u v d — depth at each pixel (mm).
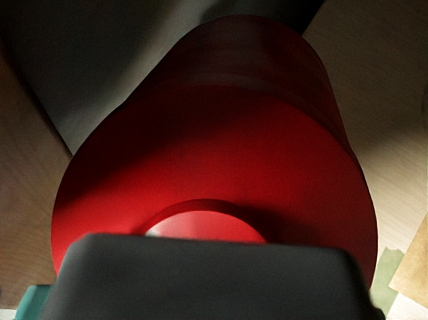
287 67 274
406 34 497
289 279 91
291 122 212
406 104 490
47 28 268
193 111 211
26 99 235
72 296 84
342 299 87
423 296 473
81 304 82
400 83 492
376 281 473
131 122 214
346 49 494
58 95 323
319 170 211
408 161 485
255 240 195
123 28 352
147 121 213
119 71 390
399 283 473
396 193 482
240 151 206
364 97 490
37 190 308
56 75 306
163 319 80
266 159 207
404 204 481
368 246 218
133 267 91
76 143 396
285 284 89
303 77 276
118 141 214
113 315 80
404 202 481
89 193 215
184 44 326
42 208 332
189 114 211
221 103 211
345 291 89
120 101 430
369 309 86
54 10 264
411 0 500
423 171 484
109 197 211
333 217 211
